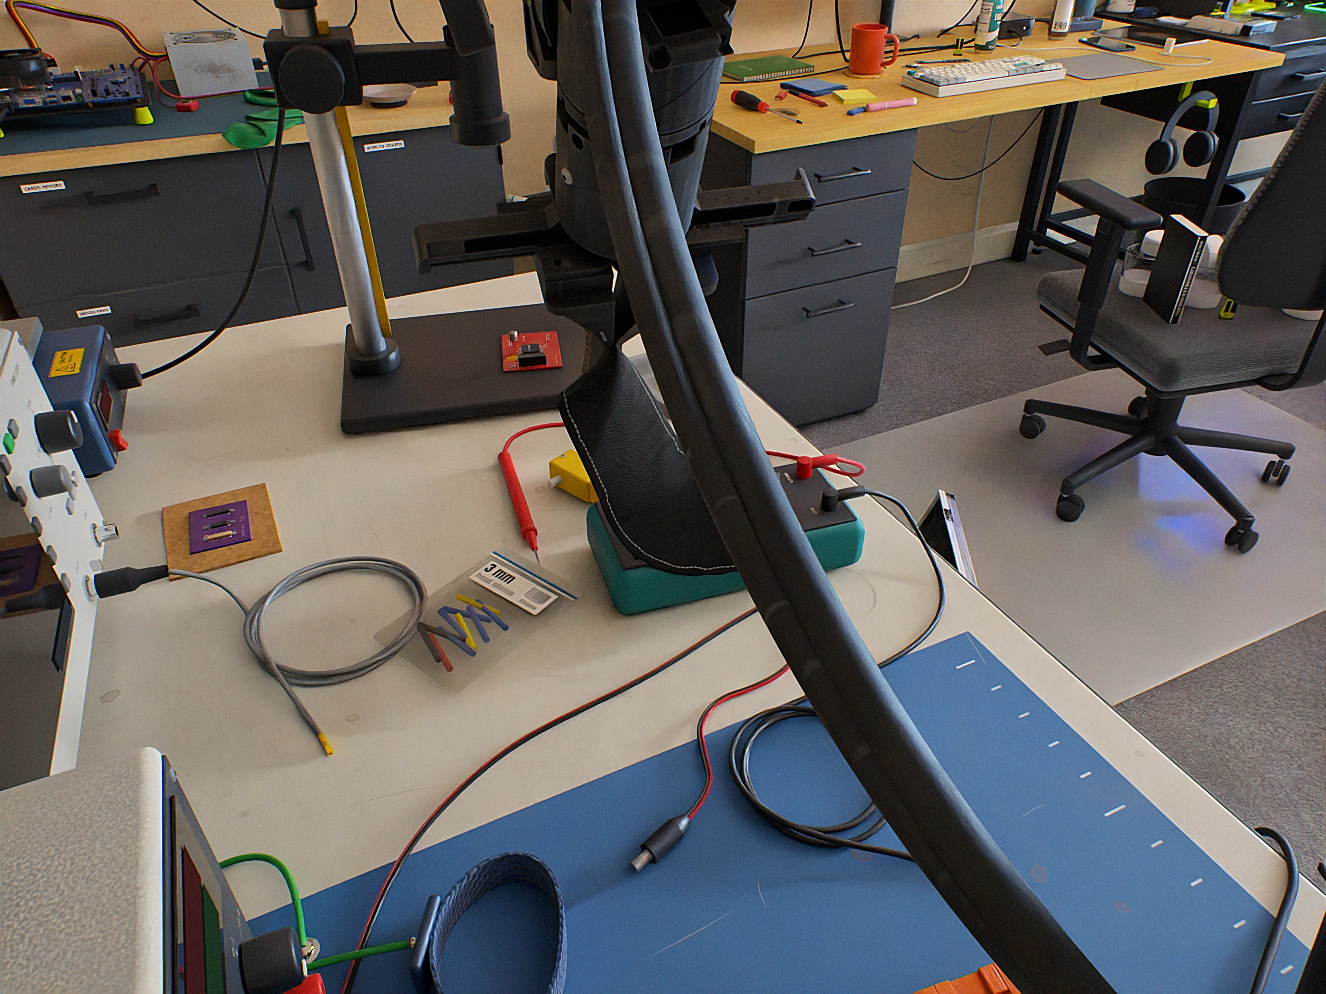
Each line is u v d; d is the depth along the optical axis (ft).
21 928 0.746
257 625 1.711
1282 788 4.973
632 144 0.374
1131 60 7.644
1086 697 1.607
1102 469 6.760
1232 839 1.389
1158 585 6.248
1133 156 10.885
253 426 2.327
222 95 5.988
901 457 7.490
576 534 1.973
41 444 1.644
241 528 1.974
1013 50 8.067
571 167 1.143
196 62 5.909
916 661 1.666
